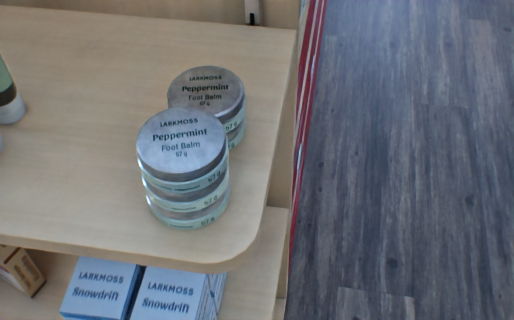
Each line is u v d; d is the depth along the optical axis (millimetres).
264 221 872
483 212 1454
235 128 484
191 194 408
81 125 525
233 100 467
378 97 1740
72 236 446
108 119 529
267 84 553
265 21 632
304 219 1458
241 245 436
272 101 538
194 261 429
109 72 573
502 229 1420
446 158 1575
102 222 454
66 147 508
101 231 448
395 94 1747
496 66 1815
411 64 1834
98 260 670
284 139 786
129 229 449
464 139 1618
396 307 1294
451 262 1364
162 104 540
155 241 441
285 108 736
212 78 485
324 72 1823
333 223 1447
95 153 502
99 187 477
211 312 711
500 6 2021
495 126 1647
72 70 576
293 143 791
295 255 1391
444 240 1404
